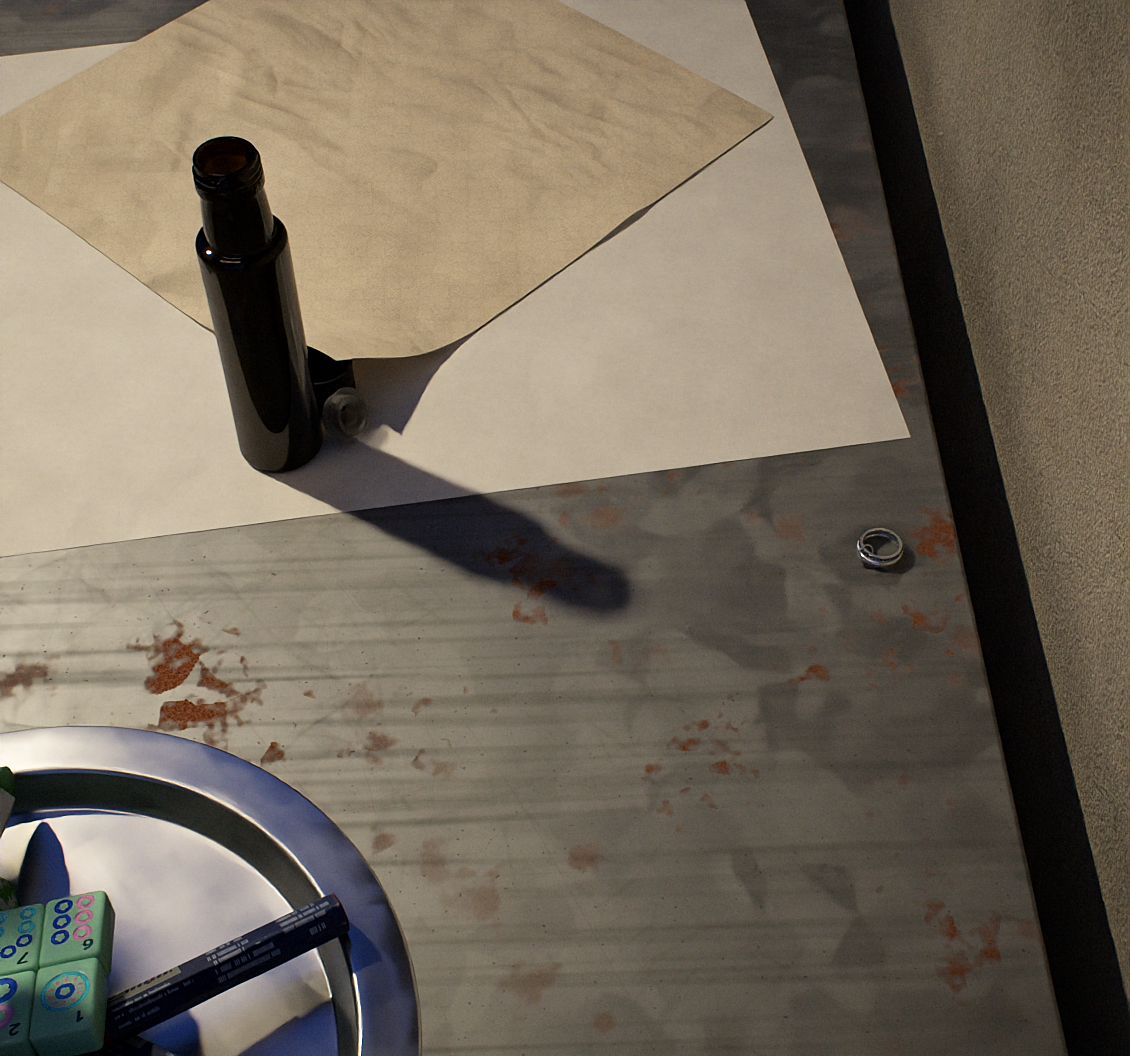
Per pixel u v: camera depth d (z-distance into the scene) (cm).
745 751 84.1
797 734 84.6
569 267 105.0
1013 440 96.9
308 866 67.8
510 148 111.7
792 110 113.5
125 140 113.2
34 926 64.0
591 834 81.6
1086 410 83.4
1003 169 97.0
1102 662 82.3
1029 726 95.8
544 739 84.8
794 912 78.9
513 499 94.1
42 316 103.6
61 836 70.5
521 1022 76.1
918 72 118.1
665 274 104.4
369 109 114.5
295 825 69.0
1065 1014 90.8
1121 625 79.3
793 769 83.5
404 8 121.2
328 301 103.6
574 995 76.8
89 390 99.8
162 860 69.8
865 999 76.3
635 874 80.3
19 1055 60.5
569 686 86.7
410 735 85.2
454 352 100.9
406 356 98.8
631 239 106.4
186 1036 65.2
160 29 120.4
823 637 88.1
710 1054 75.0
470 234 106.9
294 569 91.6
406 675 87.3
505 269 104.9
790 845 81.0
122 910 68.5
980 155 102.0
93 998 61.1
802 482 94.3
